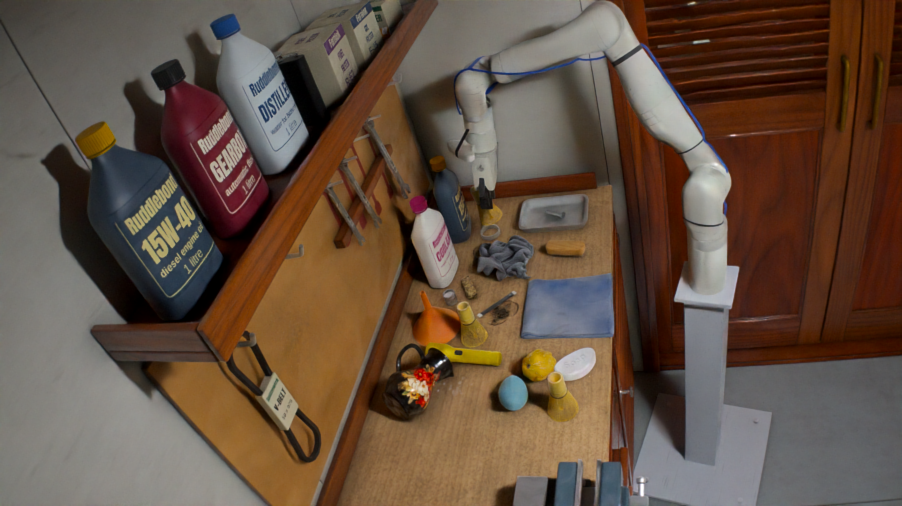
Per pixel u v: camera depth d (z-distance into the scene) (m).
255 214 0.836
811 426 1.906
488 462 1.155
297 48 1.028
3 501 0.544
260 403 0.942
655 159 1.774
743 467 1.866
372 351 1.396
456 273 1.608
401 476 1.180
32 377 0.603
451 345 1.417
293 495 1.035
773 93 1.577
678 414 2.091
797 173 1.711
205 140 0.746
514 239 1.600
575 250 1.502
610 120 1.636
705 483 1.866
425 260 1.517
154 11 0.818
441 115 1.728
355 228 1.286
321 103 1.021
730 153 1.719
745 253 1.944
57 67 0.658
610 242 1.540
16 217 0.601
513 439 1.180
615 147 1.688
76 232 0.680
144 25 0.799
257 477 0.947
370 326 1.382
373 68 1.083
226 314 0.664
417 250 1.503
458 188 1.644
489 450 1.175
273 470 0.990
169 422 0.799
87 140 0.595
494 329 1.420
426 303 1.407
